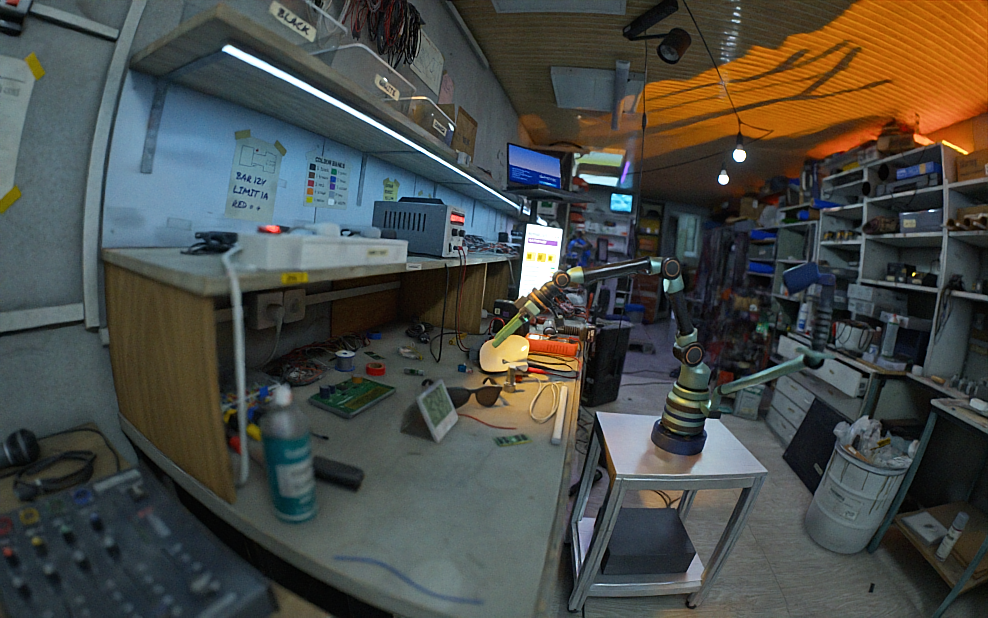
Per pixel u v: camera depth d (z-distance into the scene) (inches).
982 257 34.11
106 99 13.92
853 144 77.08
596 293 175.08
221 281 13.23
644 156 153.70
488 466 22.34
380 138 37.54
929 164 41.86
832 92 57.23
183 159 21.50
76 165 13.37
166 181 20.43
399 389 32.93
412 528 15.72
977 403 21.80
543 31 68.07
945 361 39.22
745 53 57.37
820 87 57.66
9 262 9.58
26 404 10.26
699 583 33.59
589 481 47.48
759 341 106.42
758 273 143.01
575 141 149.10
